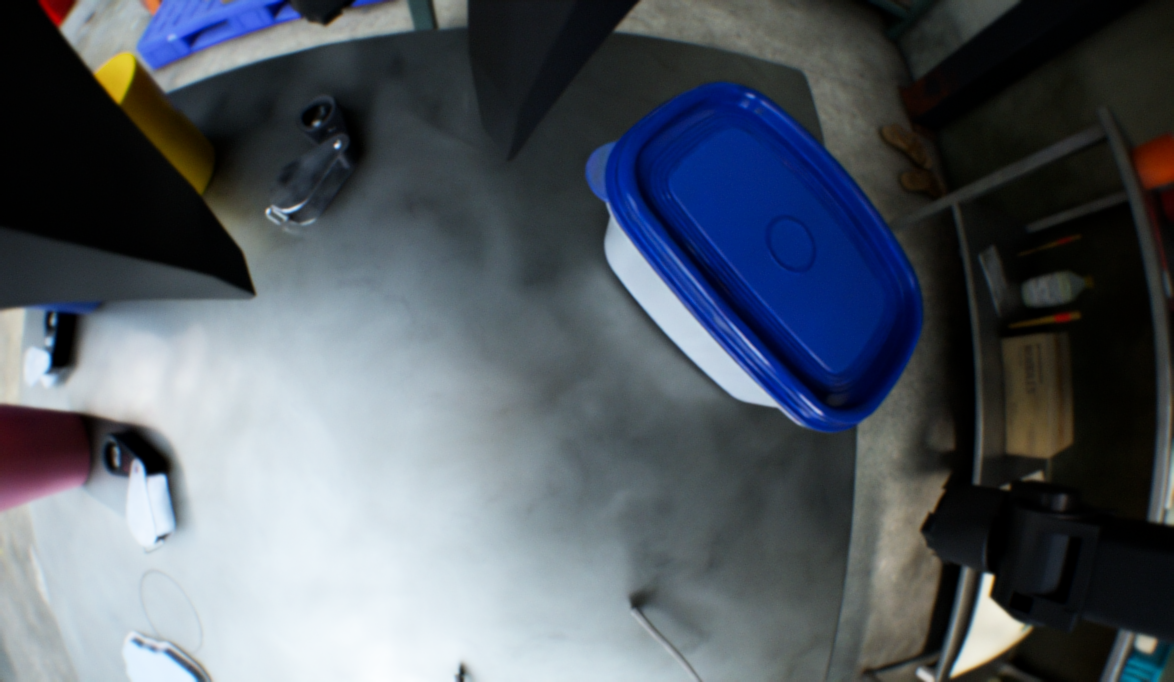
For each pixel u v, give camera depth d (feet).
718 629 0.722
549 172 0.726
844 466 0.773
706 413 0.738
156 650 0.529
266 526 0.624
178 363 0.611
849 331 0.499
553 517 0.695
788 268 0.489
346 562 0.643
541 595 0.685
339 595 0.636
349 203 0.676
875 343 0.505
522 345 0.704
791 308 0.488
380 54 0.695
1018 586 0.462
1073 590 0.344
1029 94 2.284
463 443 0.683
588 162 0.472
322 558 0.637
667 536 0.718
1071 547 0.386
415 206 0.692
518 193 0.717
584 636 0.690
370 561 0.649
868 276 0.509
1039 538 0.445
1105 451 1.956
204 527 0.601
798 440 0.761
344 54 0.684
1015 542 0.503
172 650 0.548
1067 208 2.246
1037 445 2.154
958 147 3.540
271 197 0.594
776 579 0.742
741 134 0.495
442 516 0.672
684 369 0.737
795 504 0.754
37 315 0.523
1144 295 1.501
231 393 0.628
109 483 0.560
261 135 0.654
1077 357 2.344
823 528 0.760
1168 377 0.842
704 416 0.738
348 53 0.685
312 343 0.657
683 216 0.477
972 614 2.363
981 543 0.621
